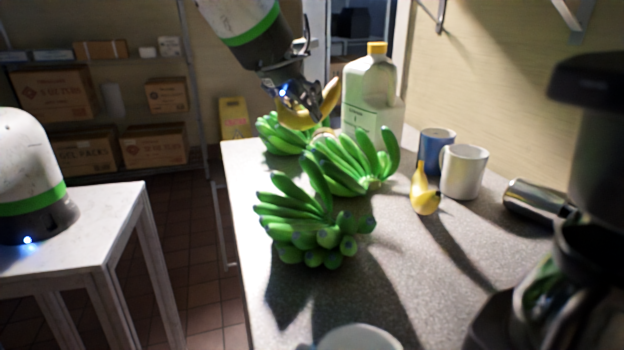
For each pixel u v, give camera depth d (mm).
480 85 818
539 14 656
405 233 593
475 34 813
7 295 631
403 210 660
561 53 625
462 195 683
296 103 675
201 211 2353
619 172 229
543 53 658
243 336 1456
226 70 2865
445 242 570
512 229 601
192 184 2715
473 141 865
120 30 2539
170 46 2331
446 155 685
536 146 698
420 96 1056
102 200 846
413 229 603
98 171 2544
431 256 538
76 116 2382
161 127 2725
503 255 539
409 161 867
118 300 710
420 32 1014
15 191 654
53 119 2347
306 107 631
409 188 739
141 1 2497
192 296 1661
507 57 736
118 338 734
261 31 483
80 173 2513
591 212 255
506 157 773
